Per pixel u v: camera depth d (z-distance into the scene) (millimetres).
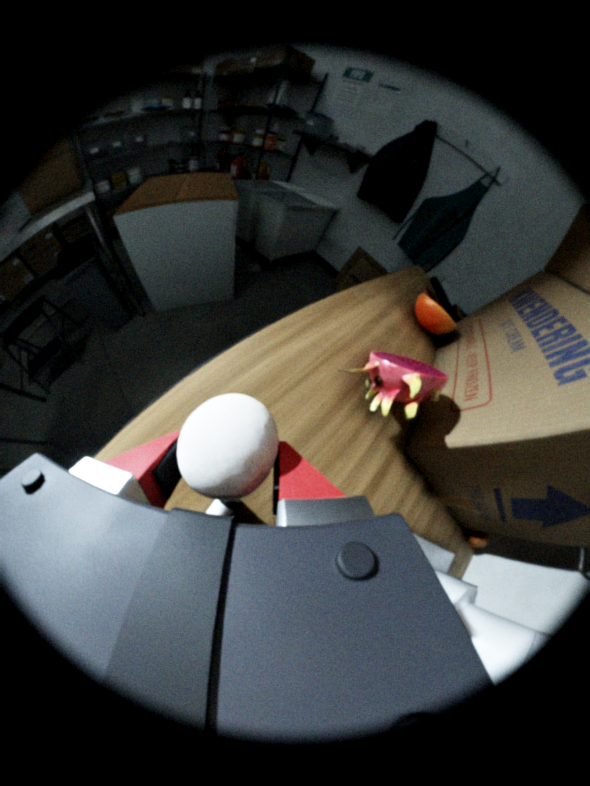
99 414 696
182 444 58
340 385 188
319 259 1644
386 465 180
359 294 253
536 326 85
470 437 116
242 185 772
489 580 122
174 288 873
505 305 154
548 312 69
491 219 378
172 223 486
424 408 213
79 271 345
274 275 1422
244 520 122
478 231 502
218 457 51
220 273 925
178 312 1044
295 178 1010
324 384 182
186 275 826
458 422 141
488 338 166
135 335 896
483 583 128
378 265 1260
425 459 172
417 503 182
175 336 998
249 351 165
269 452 60
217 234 655
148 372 883
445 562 154
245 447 55
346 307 230
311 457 156
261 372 163
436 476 174
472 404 137
